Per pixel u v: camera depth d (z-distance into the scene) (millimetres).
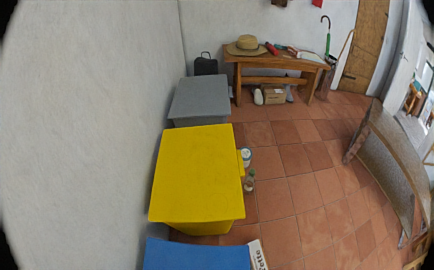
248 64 1155
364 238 521
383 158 712
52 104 140
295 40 1266
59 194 144
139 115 535
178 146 573
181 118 692
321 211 744
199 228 540
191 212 414
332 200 772
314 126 1214
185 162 527
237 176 485
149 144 619
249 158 912
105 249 241
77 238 161
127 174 425
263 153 1066
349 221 644
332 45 1230
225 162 521
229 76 1573
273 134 1179
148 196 561
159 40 713
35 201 75
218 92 791
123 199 381
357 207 684
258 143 1125
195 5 1059
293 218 753
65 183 167
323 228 672
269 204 828
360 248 491
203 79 890
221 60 1445
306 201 806
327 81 1301
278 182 914
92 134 271
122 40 378
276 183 911
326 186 845
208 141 584
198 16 1131
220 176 488
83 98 236
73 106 203
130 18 399
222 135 600
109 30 299
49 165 128
